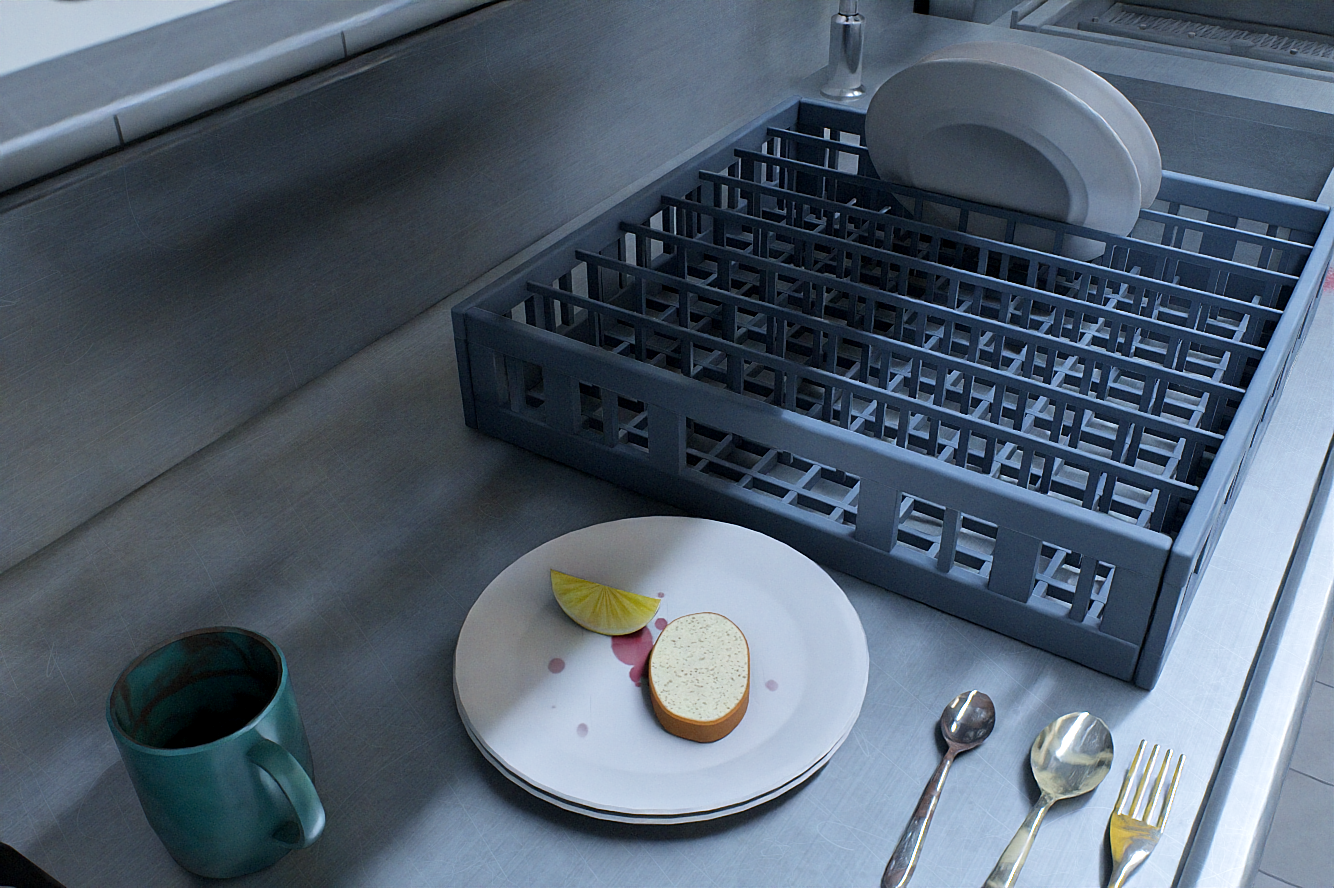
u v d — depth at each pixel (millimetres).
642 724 656
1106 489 786
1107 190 927
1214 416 848
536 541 801
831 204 1005
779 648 701
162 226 806
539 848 607
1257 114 1460
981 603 720
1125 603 665
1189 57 1621
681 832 614
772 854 602
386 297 1010
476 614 710
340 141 915
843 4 1414
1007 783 635
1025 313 957
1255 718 639
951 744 647
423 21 980
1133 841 594
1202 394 917
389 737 667
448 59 985
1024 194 969
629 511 825
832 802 627
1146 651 672
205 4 149
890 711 677
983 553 785
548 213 1163
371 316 1002
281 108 859
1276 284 957
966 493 686
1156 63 1563
